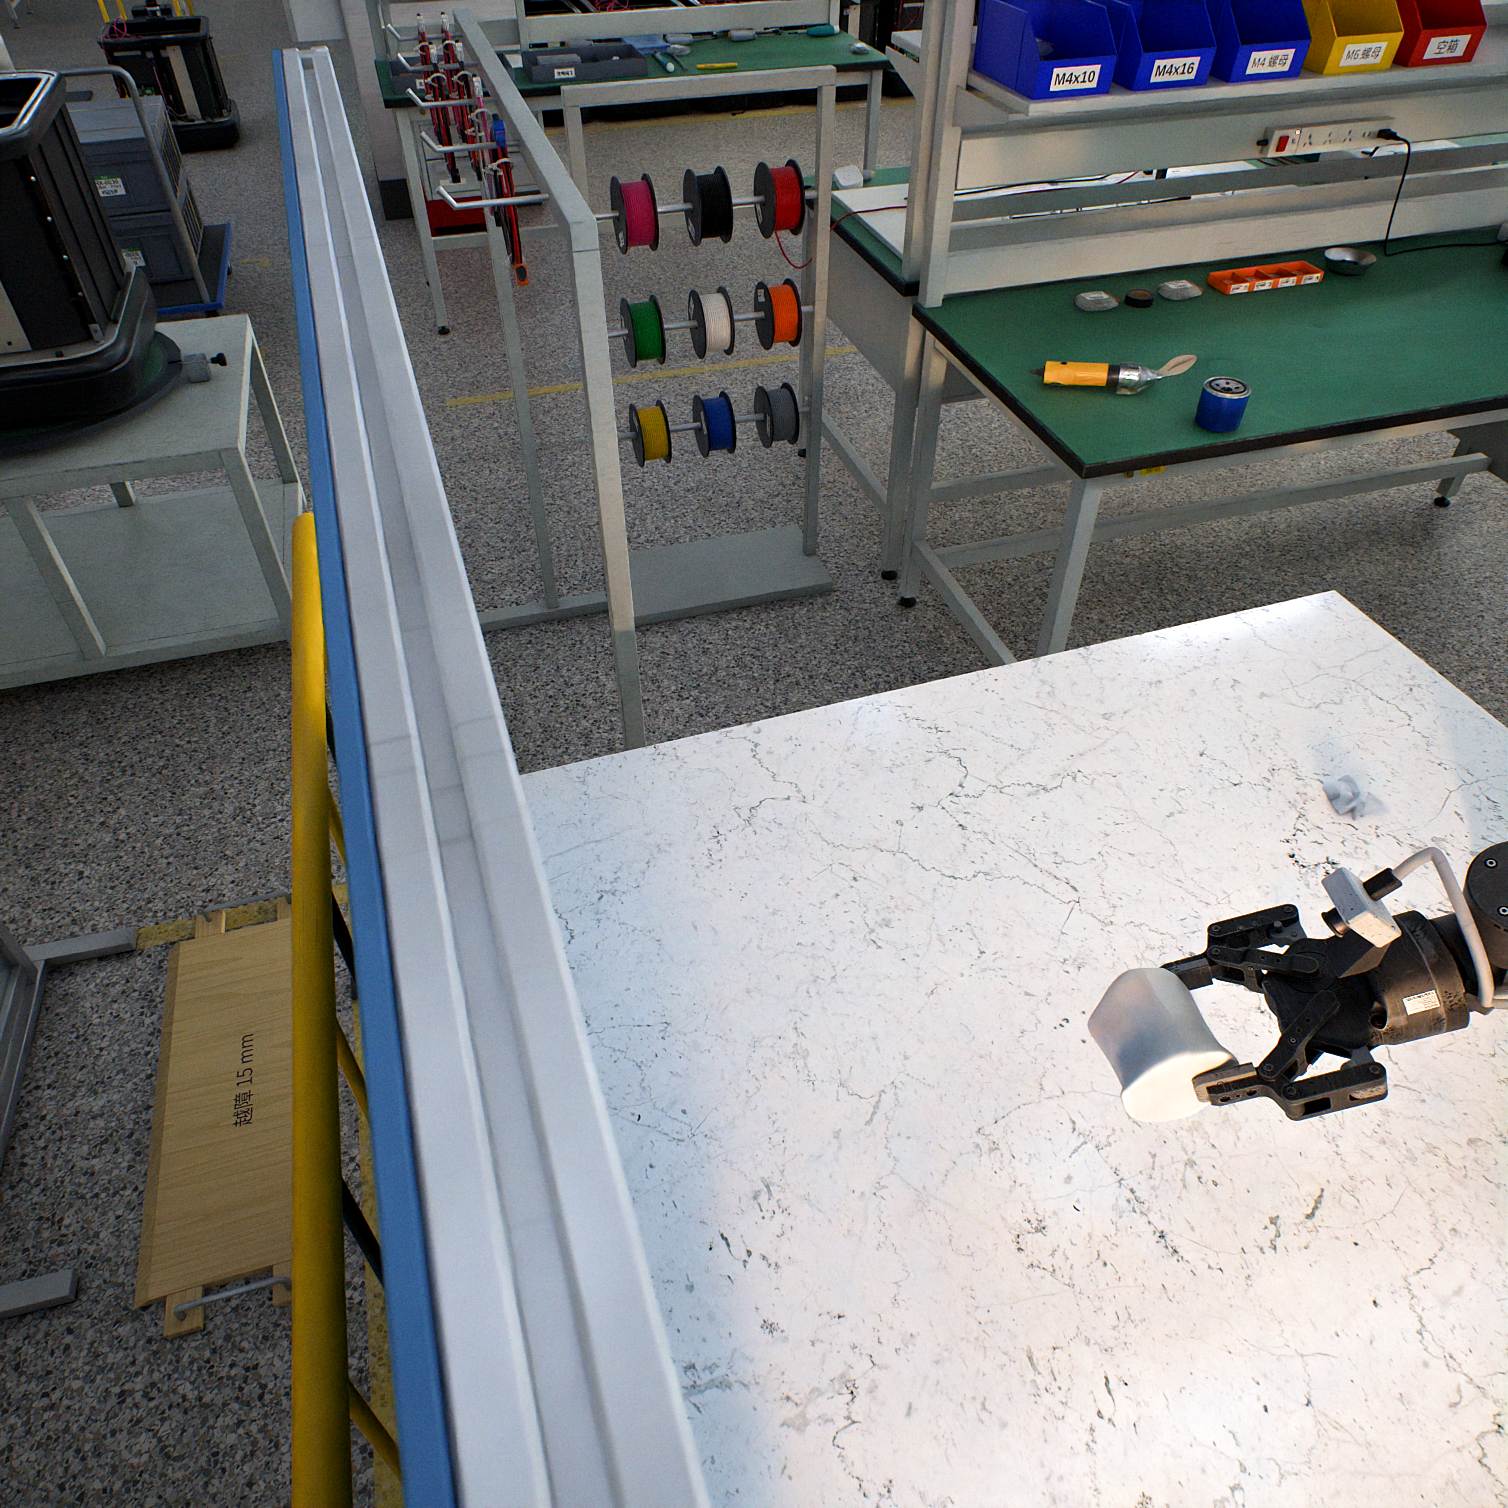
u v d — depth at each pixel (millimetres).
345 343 390
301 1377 658
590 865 1126
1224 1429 753
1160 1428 754
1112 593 2952
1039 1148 901
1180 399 2064
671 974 1028
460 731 241
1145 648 1381
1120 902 1087
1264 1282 824
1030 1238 848
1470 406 2061
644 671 2722
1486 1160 892
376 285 429
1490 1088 938
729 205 2322
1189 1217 859
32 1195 1765
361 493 315
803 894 1097
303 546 1312
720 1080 948
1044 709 1298
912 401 2658
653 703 2634
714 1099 935
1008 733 1268
